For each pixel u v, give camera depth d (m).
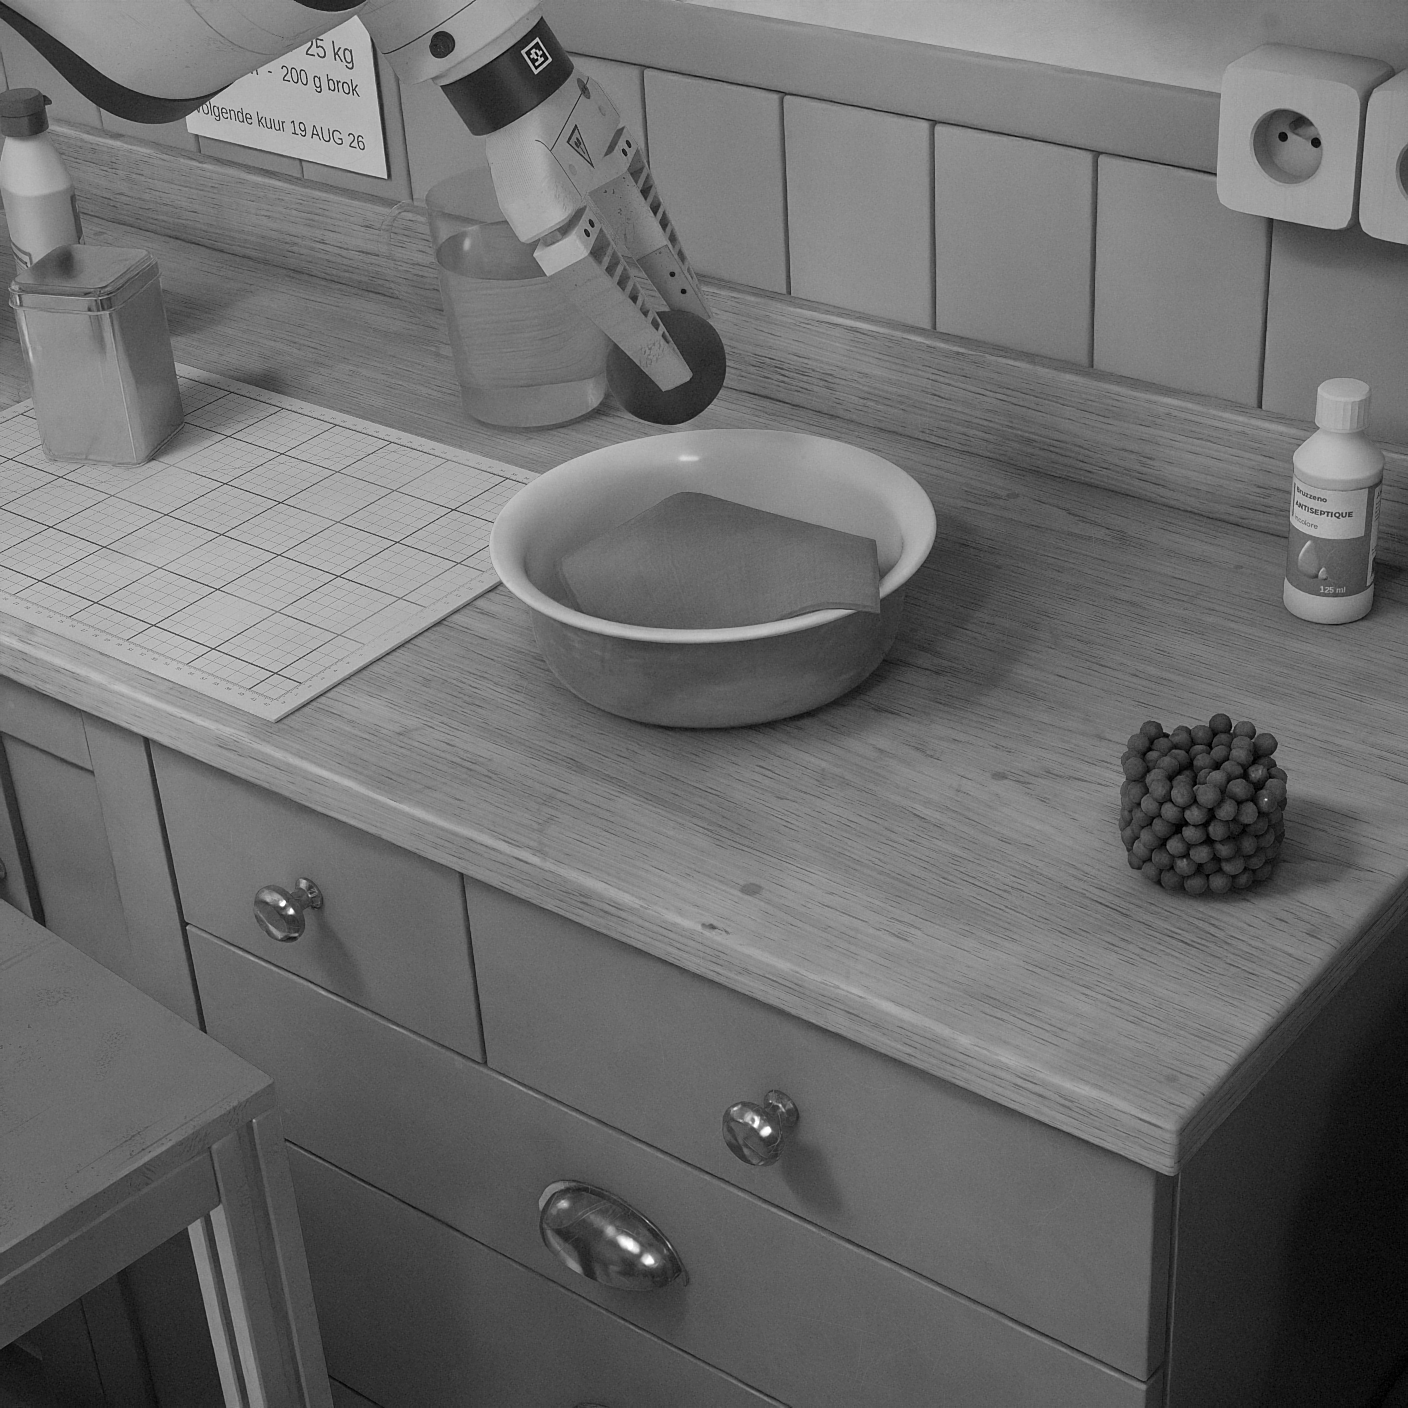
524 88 1.234
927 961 1.178
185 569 1.541
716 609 1.340
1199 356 1.505
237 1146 1.220
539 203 1.221
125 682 1.436
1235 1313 1.247
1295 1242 1.290
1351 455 1.367
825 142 1.604
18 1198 1.161
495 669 1.425
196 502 1.616
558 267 1.237
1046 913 1.204
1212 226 1.461
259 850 1.446
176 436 1.702
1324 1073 1.251
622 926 1.245
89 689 1.453
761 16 1.598
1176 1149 1.081
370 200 1.867
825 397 1.672
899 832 1.268
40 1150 1.188
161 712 1.417
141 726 1.436
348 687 1.417
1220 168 1.394
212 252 1.991
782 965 1.185
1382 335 1.424
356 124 1.854
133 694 1.428
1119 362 1.542
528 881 1.276
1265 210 1.389
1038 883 1.225
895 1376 1.297
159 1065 1.236
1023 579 1.477
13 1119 1.208
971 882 1.229
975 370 1.585
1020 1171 1.169
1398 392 1.434
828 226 1.632
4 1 1.155
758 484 1.484
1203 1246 1.184
